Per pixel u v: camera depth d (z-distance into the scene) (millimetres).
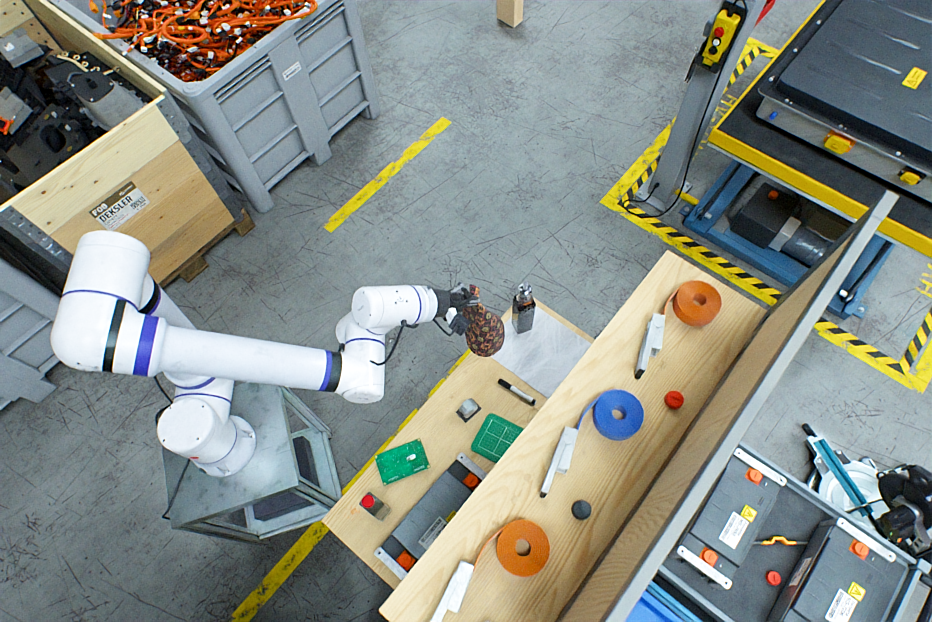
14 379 2584
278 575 2421
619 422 1063
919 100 2184
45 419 2735
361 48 3053
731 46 2203
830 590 1484
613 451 1076
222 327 2920
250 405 1931
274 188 3287
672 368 1142
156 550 2475
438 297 1461
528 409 1774
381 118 3494
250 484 1821
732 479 1605
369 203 3226
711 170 3270
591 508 1033
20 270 2402
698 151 3331
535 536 991
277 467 1841
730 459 1647
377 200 3233
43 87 2791
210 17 2496
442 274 3021
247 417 1914
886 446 2592
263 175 3075
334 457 2627
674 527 678
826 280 824
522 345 1863
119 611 2379
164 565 2448
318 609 2363
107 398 2772
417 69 3664
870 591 1481
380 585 2396
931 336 2812
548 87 3571
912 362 2756
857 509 2307
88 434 2699
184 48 2628
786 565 1608
